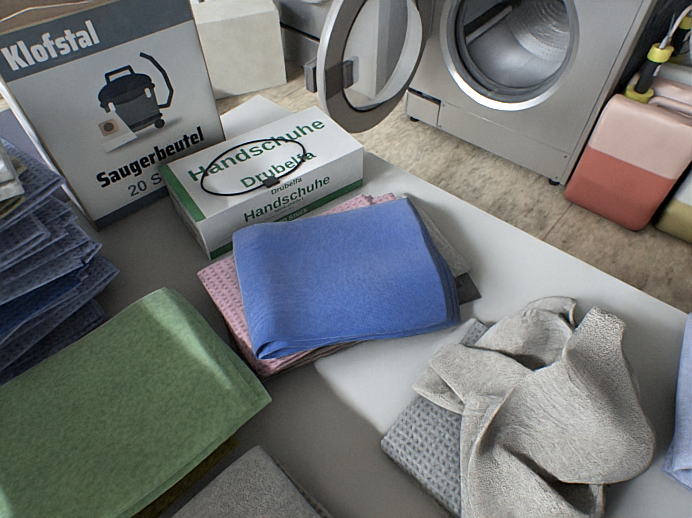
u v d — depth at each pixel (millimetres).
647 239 1534
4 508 373
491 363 459
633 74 1510
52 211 474
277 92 2117
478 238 614
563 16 1798
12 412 422
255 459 406
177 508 418
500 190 1691
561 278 572
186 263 594
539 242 609
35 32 460
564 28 1815
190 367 441
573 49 1384
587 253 1500
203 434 404
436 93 1780
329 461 440
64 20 470
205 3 1947
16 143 1884
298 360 481
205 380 432
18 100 482
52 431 412
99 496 372
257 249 527
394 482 428
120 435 407
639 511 413
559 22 1816
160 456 391
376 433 456
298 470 436
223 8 1917
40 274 460
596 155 1480
